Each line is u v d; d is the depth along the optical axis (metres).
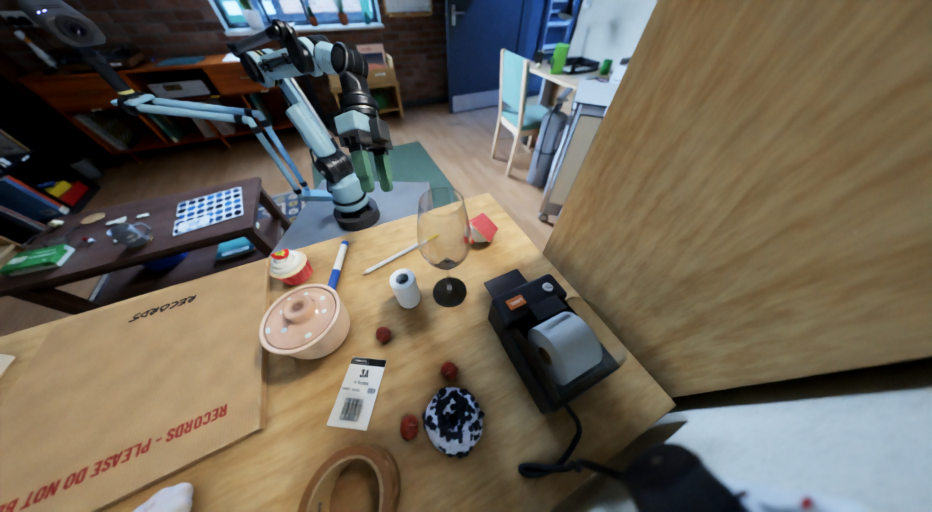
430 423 0.297
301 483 0.284
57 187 1.860
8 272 0.988
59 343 0.370
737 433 0.252
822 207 0.190
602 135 0.337
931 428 0.152
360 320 0.417
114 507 0.269
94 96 1.950
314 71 0.436
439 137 2.857
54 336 0.377
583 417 0.330
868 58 0.155
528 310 0.346
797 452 0.191
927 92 0.143
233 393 0.330
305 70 0.421
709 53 0.218
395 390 0.348
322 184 0.994
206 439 0.298
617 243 0.374
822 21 0.165
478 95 3.308
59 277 1.014
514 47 3.067
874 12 0.149
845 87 0.165
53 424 0.305
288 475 0.288
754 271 0.240
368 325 0.411
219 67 2.133
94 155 2.285
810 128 0.183
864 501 0.137
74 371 0.345
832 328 0.207
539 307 0.325
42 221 1.773
